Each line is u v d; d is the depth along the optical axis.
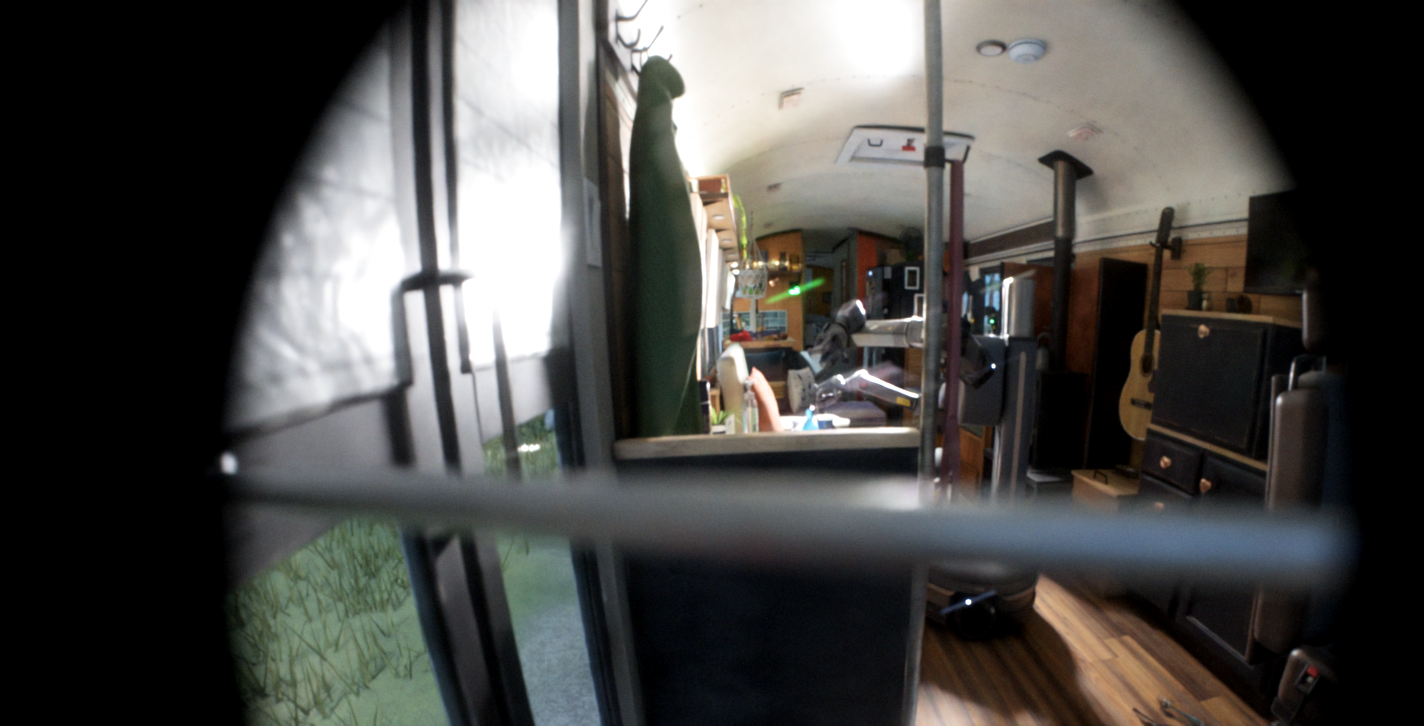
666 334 0.924
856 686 1.051
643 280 0.902
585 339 0.755
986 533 0.083
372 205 0.280
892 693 1.065
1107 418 2.417
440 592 0.385
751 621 0.989
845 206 4.374
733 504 0.093
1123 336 2.304
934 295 0.844
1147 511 0.080
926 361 0.881
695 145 1.910
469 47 0.377
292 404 0.224
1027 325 1.800
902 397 2.501
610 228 0.837
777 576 0.968
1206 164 1.682
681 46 1.190
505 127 0.467
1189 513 0.079
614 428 0.894
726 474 0.906
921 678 1.818
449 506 0.106
